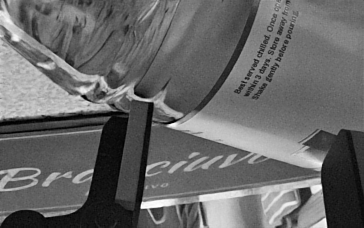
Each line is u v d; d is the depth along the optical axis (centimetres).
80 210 12.8
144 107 14.7
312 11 14.6
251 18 14.3
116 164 13.8
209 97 15.6
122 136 14.5
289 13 14.5
